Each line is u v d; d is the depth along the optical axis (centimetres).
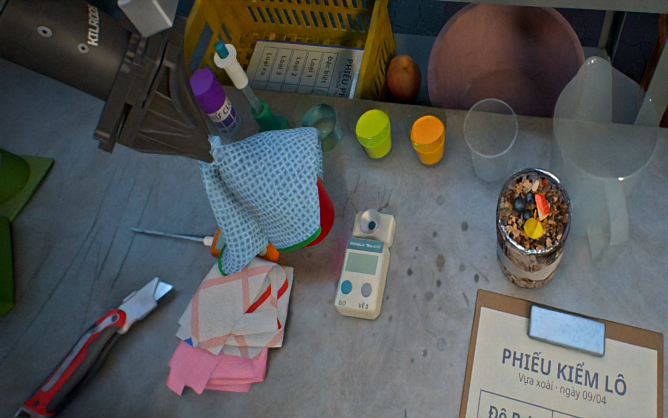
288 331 55.7
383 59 110.7
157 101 41.7
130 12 32.8
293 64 109.2
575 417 49.3
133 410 53.4
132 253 61.3
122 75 36.5
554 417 49.5
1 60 75.7
